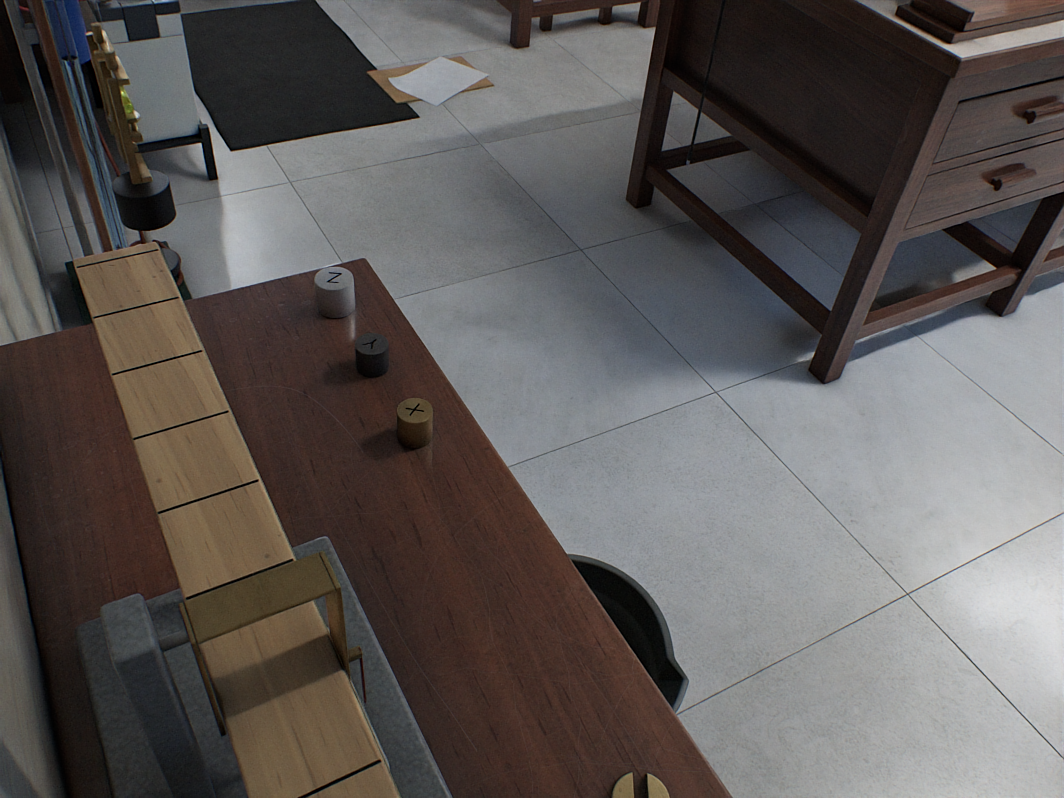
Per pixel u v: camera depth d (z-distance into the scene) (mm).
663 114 2450
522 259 2418
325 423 581
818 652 1636
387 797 333
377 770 340
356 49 3237
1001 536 1861
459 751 435
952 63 1594
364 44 3277
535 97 3084
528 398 2044
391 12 3496
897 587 1750
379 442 573
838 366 2130
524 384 2075
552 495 1849
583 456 1931
